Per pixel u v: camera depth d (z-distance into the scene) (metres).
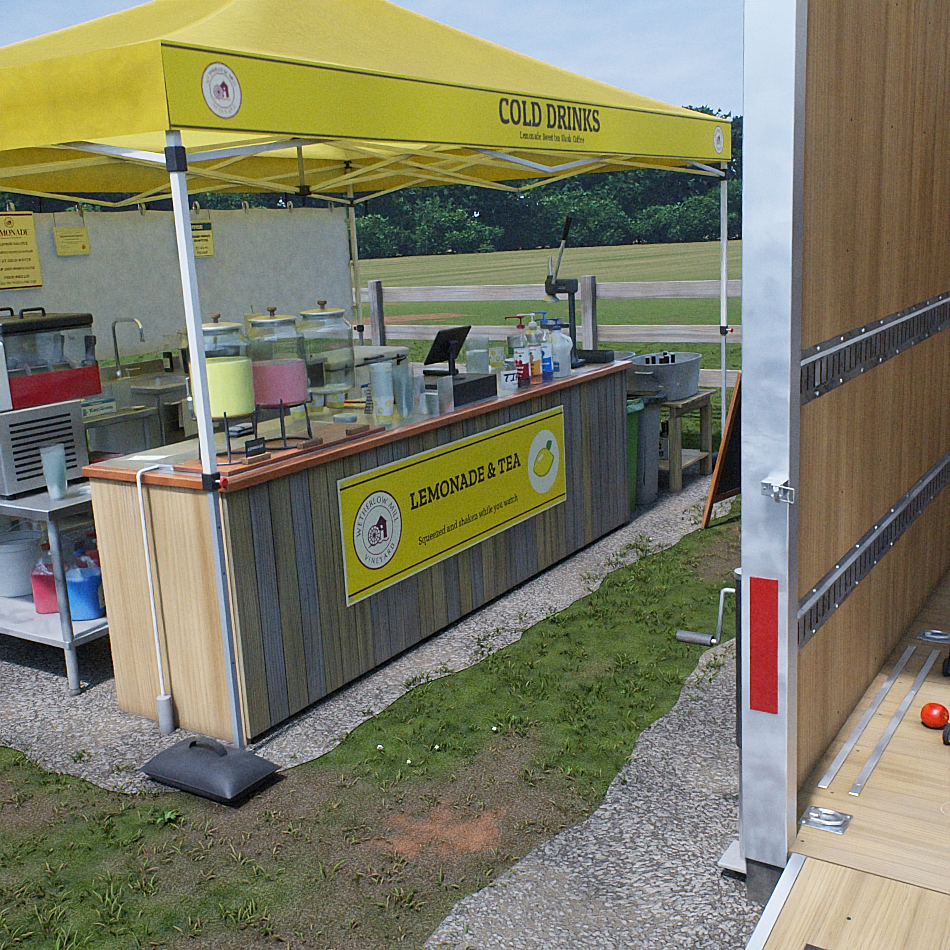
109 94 3.232
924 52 3.176
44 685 4.316
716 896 2.758
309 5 4.991
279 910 2.800
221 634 3.655
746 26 2.085
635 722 3.728
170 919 2.791
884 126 2.864
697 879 2.831
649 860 2.924
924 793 2.619
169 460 3.777
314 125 3.633
